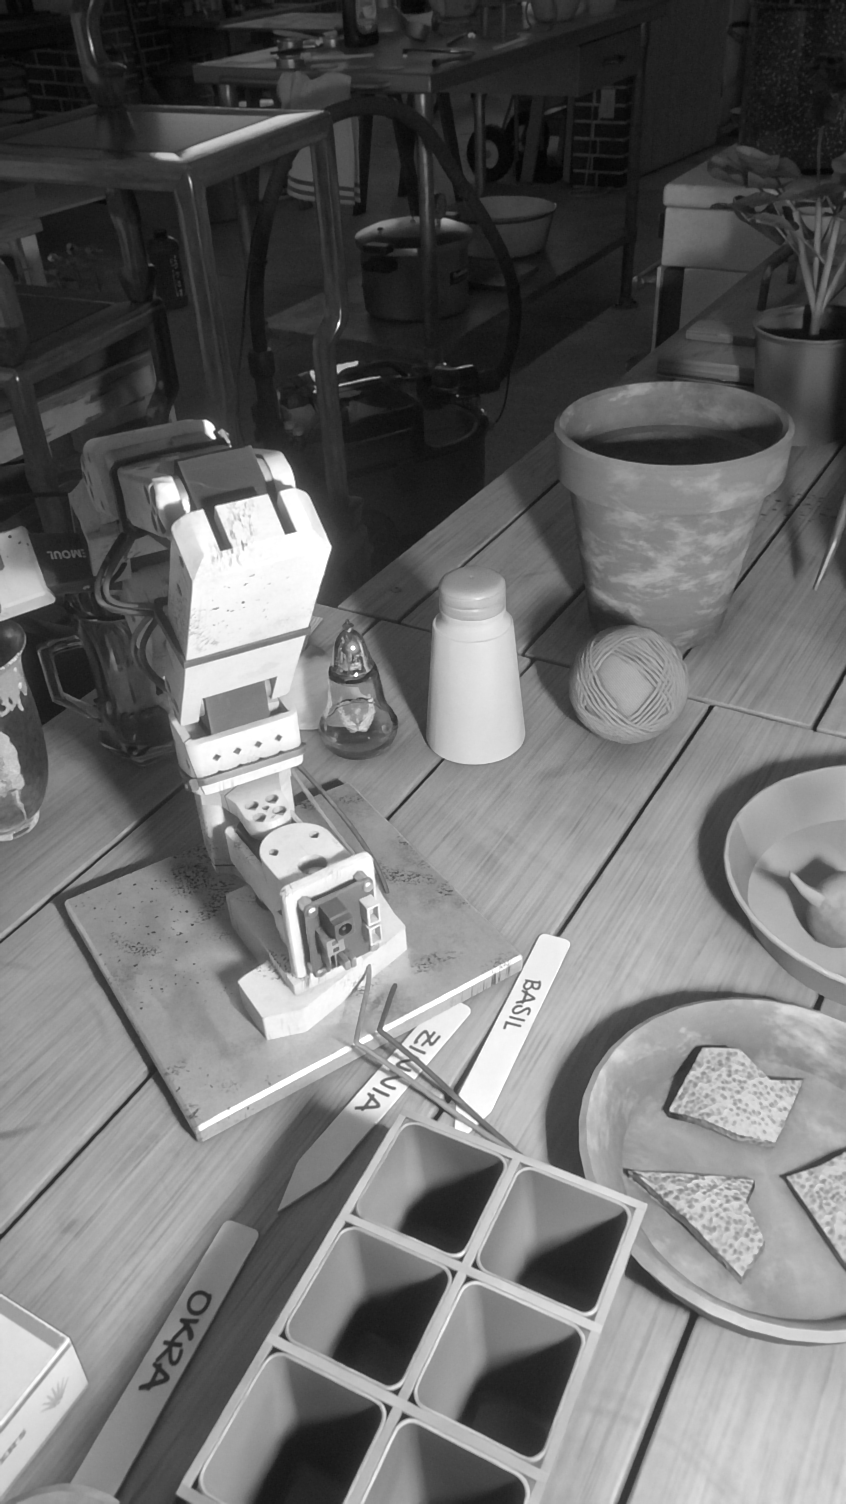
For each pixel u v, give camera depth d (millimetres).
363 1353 422
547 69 3500
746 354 1203
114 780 705
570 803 668
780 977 557
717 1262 438
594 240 4101
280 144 1163
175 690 504
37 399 2023
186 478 419
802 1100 494
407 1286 402
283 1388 375
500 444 3351
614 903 602
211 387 1157
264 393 2558
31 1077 529
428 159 2953
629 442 812
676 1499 383
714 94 6384
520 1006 547
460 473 2721
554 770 694
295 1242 459
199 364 4030
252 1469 369
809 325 1084
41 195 5160
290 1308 379
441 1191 445
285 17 5737
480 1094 508
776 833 631
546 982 558
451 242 3333
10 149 1120
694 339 1245
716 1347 420
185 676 473
